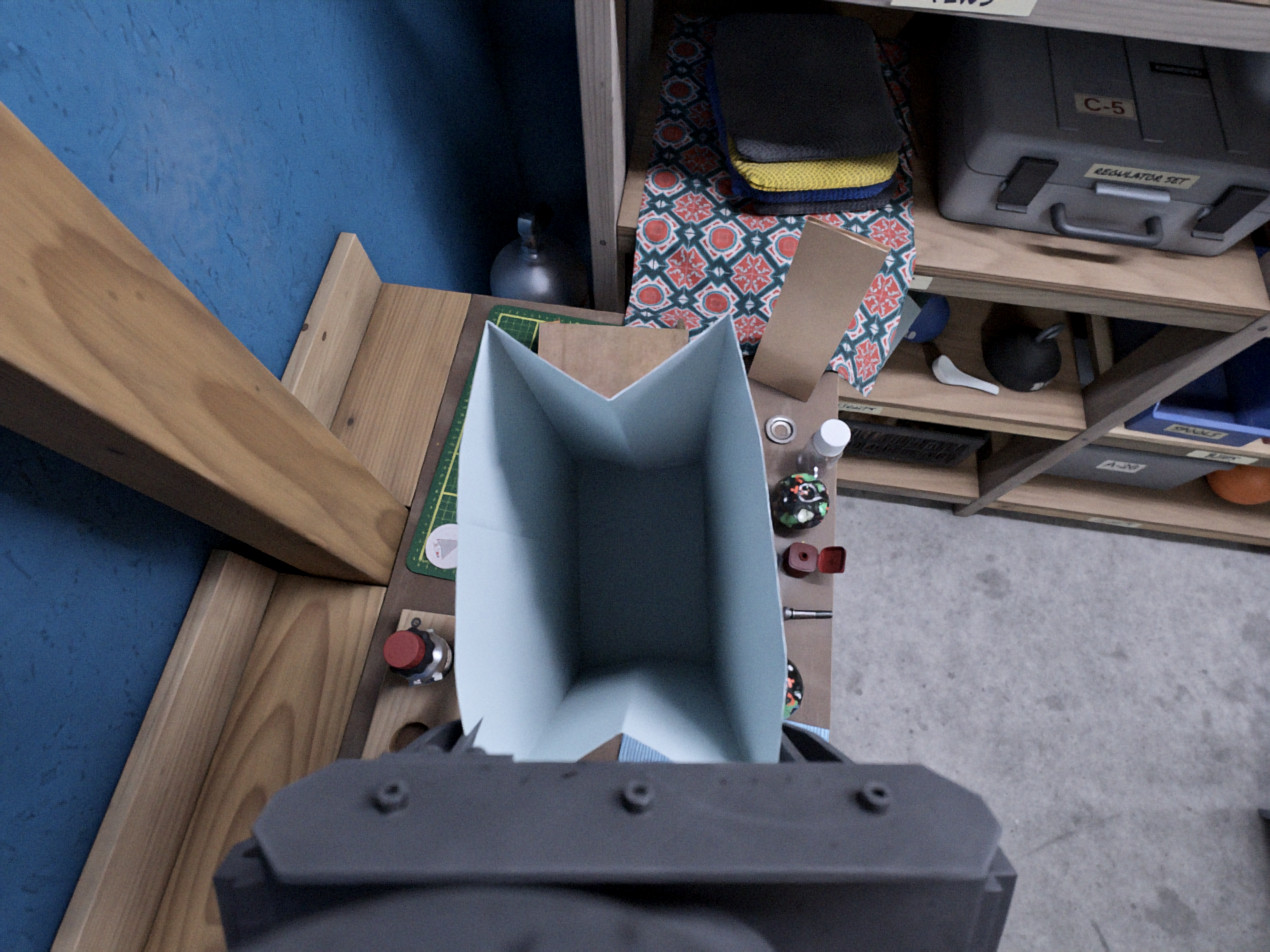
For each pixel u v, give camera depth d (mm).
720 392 226
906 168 929
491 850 91
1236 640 1585
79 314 300
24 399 311
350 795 99
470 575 171
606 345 771
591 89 690
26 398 309
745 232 873
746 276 869
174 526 571
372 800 98
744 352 809
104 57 445
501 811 97
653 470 412
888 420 1511
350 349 793
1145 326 1189
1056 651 1561
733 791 103
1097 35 841
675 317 843
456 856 90
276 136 635
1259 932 1353
